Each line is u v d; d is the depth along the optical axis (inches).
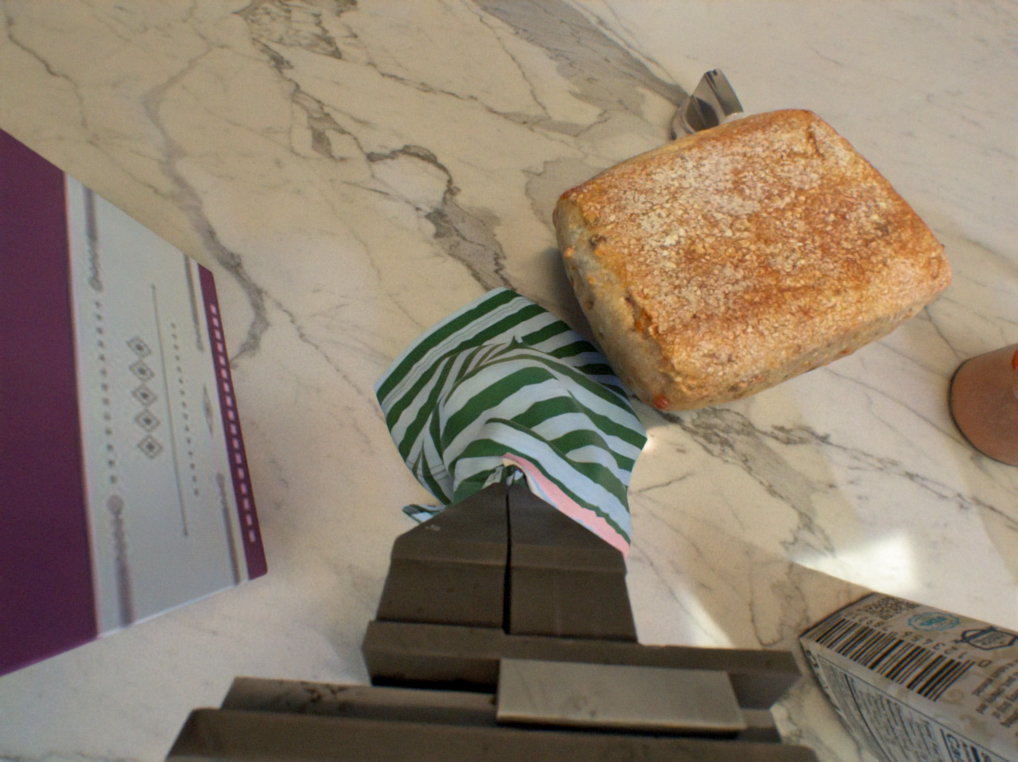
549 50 15.74
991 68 15.21
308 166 14.73
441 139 14.89
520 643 3.02
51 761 10.65
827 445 12.15
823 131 10.10
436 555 3.63
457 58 15.73
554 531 4.28
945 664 7.89
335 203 14.36
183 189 14.62
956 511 11.66
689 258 9.02
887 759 9.02
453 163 14.64
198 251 14.04
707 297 8.68
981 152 14.37
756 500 11.84
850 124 14.73
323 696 2.87
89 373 8.19
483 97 15.28
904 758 8.29
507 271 13.64
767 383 8.93
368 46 15.96
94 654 11.23
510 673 2.86
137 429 8.89
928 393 12.45
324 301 13.52
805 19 15.88
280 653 11.16
